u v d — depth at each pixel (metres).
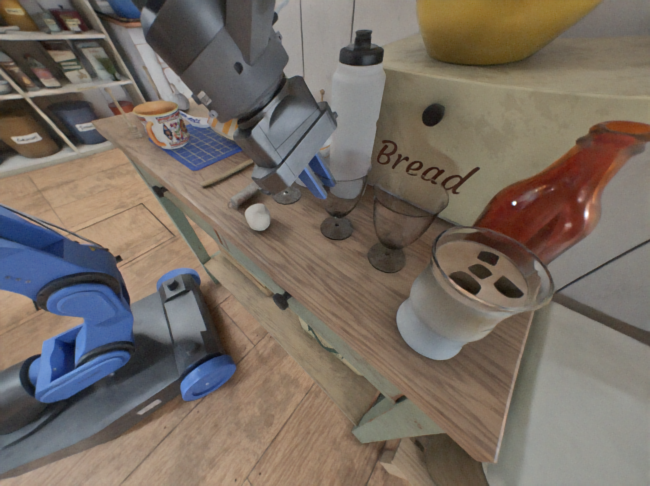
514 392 0.412
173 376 0.908
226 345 1.137
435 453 0.571
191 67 0.175
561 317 0.478
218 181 0.503
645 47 0.312
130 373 0.921
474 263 0.199
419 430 0.362
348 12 0.582
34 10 2.072
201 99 0.199
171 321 1.028
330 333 0.402
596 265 0.544
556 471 0.342
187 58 0.170
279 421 0.943
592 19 0.386
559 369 0.419
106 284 0.670
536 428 0.368
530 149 0.279
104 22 2.211
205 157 0.569
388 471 0.834
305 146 0.243
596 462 0.350
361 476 0.846
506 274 0.192
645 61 0.281
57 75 2.263
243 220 0.421
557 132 0.259
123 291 0.841
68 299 0.613
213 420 0.953
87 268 0.639
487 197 0.337
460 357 0.265
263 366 1.073
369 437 0.703
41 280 0.598
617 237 0.498
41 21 2.108
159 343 0.989
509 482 0.337
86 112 2.261
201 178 0.513
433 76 0.305
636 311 0.553
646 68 0.266
